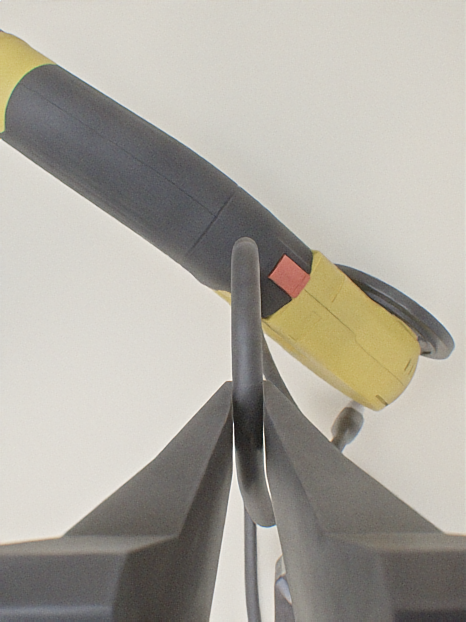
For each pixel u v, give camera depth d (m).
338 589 0.064
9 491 0.299
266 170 0.317
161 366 0.302
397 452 0.281
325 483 0.081
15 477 0.300
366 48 0.324
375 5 0.328
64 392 0.305
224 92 0.329
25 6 0.355
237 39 0.334
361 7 0.329
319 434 0.096
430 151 0.308
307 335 0.204
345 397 0.289
